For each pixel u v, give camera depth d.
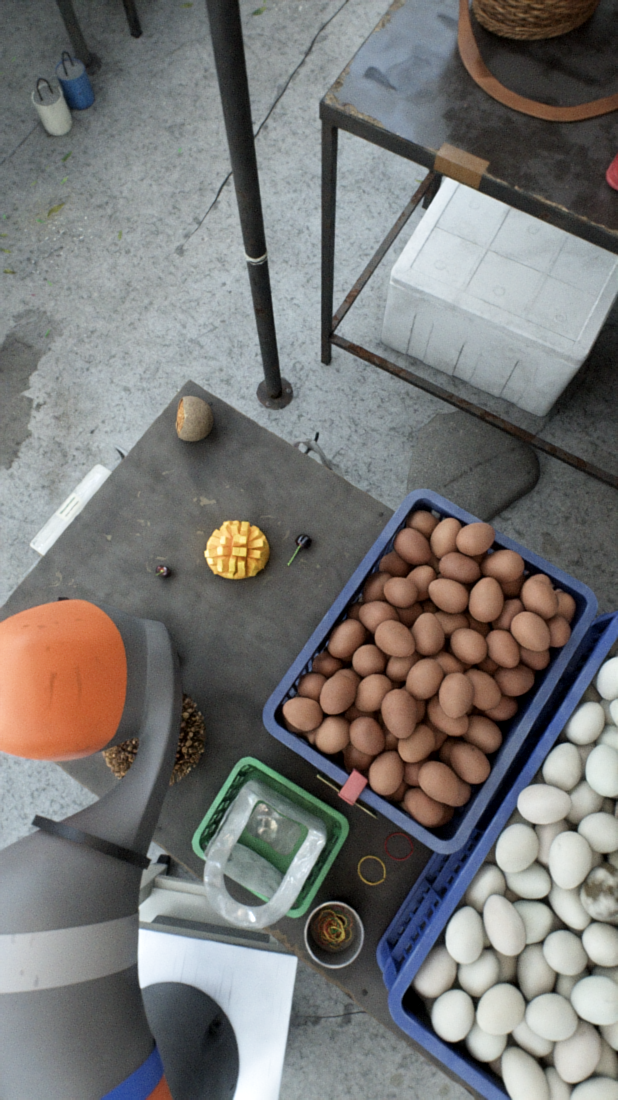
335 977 0.960
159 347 2.112
